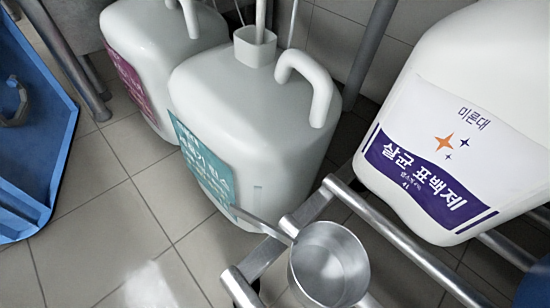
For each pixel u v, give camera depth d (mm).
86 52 583
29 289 403
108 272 425
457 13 197
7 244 447
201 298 407
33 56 536
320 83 257
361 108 747
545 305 175
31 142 486
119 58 474
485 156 191
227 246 463
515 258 287
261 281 427
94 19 556
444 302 420
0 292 399
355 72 558
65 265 429
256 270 279
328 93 262
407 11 581
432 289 432
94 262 434
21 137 463
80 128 640
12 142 439
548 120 153
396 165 268
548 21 150
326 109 279
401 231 297
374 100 769
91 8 540
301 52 263
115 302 397
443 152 221
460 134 202
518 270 460
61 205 500
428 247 480
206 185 454
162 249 454
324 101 268
